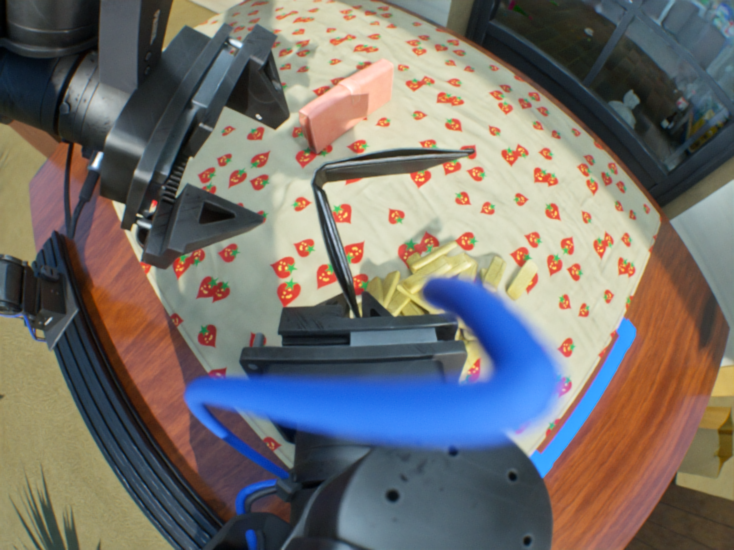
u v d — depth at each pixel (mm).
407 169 224
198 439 408
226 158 541
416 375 132
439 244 490
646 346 435
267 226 501
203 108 114
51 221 523
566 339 446
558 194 518
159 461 364
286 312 159
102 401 379
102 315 460
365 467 56
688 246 538
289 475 113
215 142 553
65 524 806
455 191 516
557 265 480
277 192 517
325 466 107
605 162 545
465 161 533
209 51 113
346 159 161
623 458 377
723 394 539
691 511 557
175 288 473
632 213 511
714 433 595
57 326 406
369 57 616
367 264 482
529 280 464
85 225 514
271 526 90
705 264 501
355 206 508
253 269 481
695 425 372
